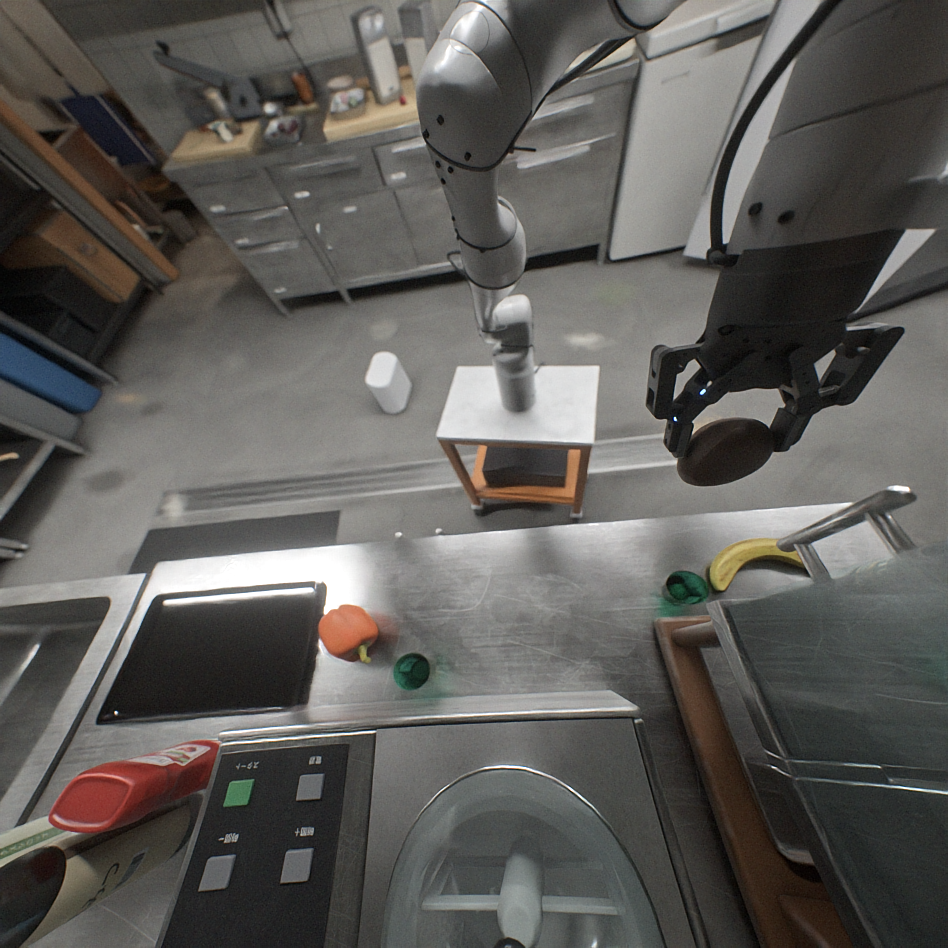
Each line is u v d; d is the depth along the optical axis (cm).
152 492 191.7
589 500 152.5
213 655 63.8
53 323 225.5
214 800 36.8
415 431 185.4
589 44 31.8
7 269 241.1
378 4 180.0
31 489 204.8
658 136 174.2
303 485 179.4
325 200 192.1
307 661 61.3
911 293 170.9
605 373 184.9
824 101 19.1
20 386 209.6
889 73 18.0
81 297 241.0
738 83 163.3
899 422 149.4
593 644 56.1
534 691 54.3
